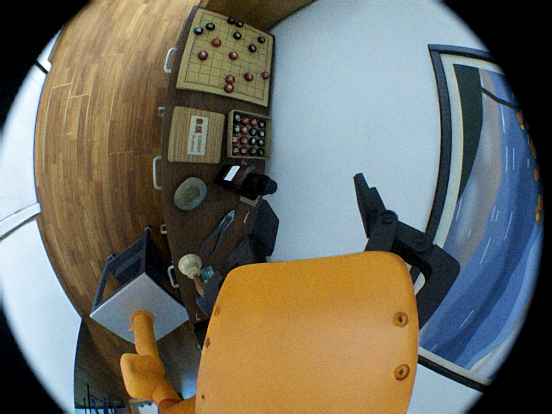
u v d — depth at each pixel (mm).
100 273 781
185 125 342
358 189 90
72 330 414
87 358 596
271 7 255
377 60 191
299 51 341
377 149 266
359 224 330
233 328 60
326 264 64
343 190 352
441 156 153
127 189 832
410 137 203
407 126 201
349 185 337
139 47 472
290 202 503
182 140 352
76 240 618
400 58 148
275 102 479
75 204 580
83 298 667
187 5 439
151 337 438
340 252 379
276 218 150
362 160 300
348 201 345
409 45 114
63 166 452
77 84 303
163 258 937
